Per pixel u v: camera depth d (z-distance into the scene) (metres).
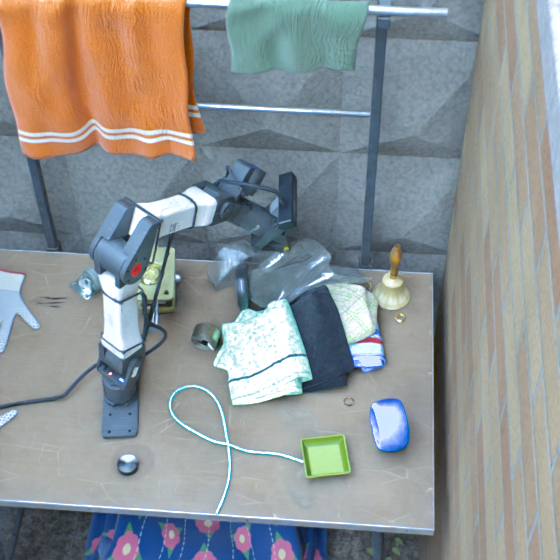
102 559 2.808
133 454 2.297
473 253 2.049
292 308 2.461
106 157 2.530
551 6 1.176
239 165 2.299
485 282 1.847
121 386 2.298
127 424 2.329
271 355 2.378
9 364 2.437
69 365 2.434
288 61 1.955
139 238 2.071
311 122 2.396
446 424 2.388
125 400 2.346
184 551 2.829
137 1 1.893
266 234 2.359
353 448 2.301
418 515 2.207
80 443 2.314
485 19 2.063
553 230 1.254
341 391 2.386
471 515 1.863
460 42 2.230
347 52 1.934
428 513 2.209
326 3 1.884
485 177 1.928
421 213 2.559
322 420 2.343
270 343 2.395
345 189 2.550
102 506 2.227
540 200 1.351
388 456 2.289
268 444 2.308
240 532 2.850
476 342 1.927
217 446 2.307
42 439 2.321
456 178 2.492
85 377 2.414
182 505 2.225
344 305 2.445
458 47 2.237
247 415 2.352
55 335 2.484
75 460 2.290
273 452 2.291
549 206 1.288
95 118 2.113
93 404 2.372
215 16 2.215
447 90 2.300
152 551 2.813
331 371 2.372
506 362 1.559
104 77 2.008
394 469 2.270
